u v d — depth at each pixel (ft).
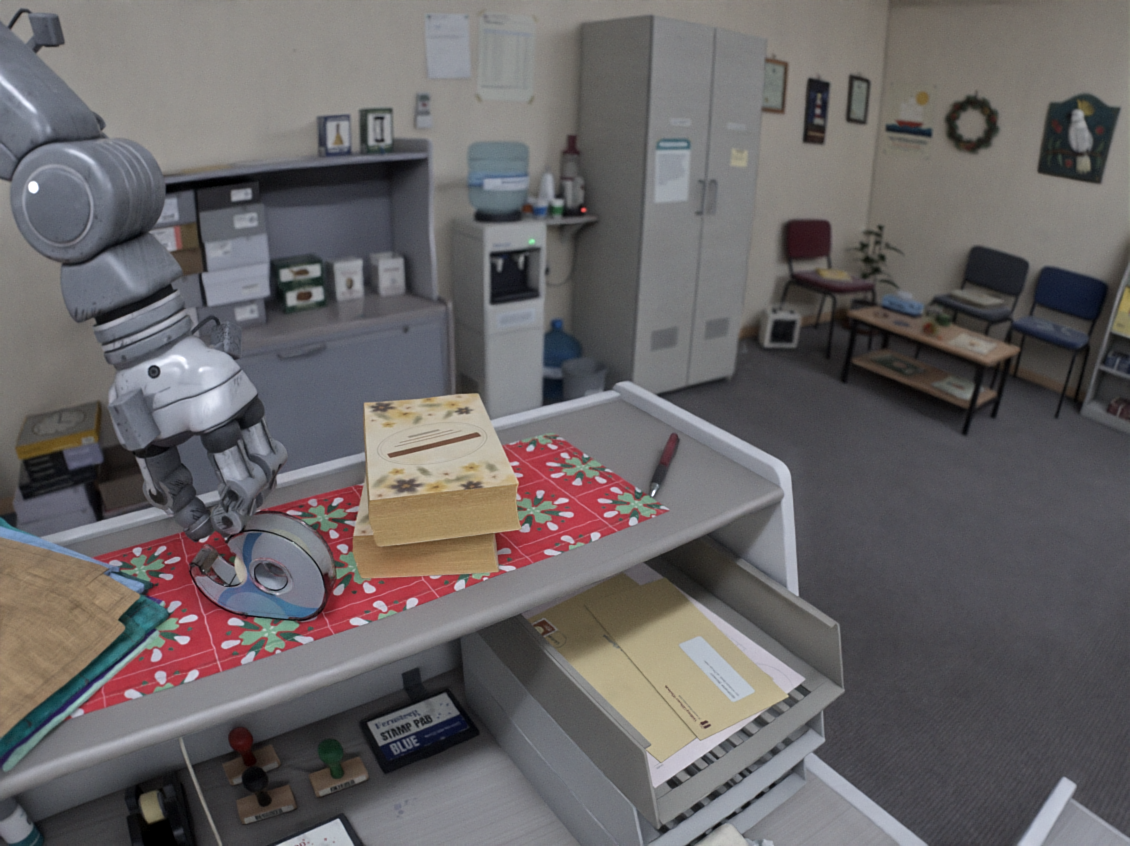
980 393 11.268
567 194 10.441
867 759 5.031
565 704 1.932
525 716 2.209
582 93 10.259
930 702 5.555
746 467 2.307
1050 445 10.547
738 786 2.034
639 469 2.277
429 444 1.817
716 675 2.150
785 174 13.847
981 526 8.230
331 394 8.257
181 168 7.549
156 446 1.339
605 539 1.909
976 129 13.060
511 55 9.454
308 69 7.944
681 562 2.673
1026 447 10.445
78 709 1.209
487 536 1.701
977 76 12.628
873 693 5.710
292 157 8.199
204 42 7.055
